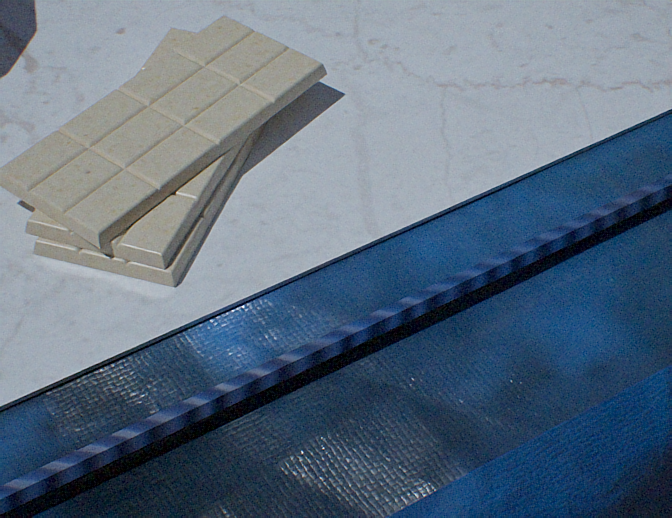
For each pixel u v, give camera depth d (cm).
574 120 61.6
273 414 50.4
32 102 62.8
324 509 47.4
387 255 56.1
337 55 65.1
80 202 55.2
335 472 48.5
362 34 66.3
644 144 60.8
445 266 55.7
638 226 57.1
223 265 55.4
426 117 61.8
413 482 48.2
